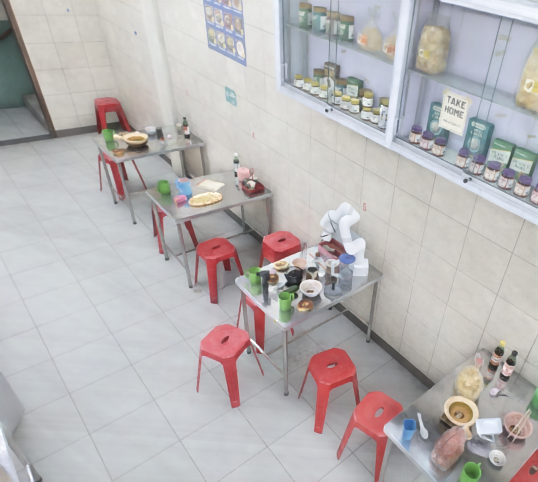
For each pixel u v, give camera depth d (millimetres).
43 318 3527
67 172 5343
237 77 3781
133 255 4263
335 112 2652
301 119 3334
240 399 3145
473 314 2766
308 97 2816
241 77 3734
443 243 2730
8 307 3576
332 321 3865
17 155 5526
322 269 3227
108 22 5505
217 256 3686
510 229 2337
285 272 3150
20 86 6565
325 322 3561
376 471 2697
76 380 3120
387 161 2826
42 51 5474
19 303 3623
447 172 2188
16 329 3412
